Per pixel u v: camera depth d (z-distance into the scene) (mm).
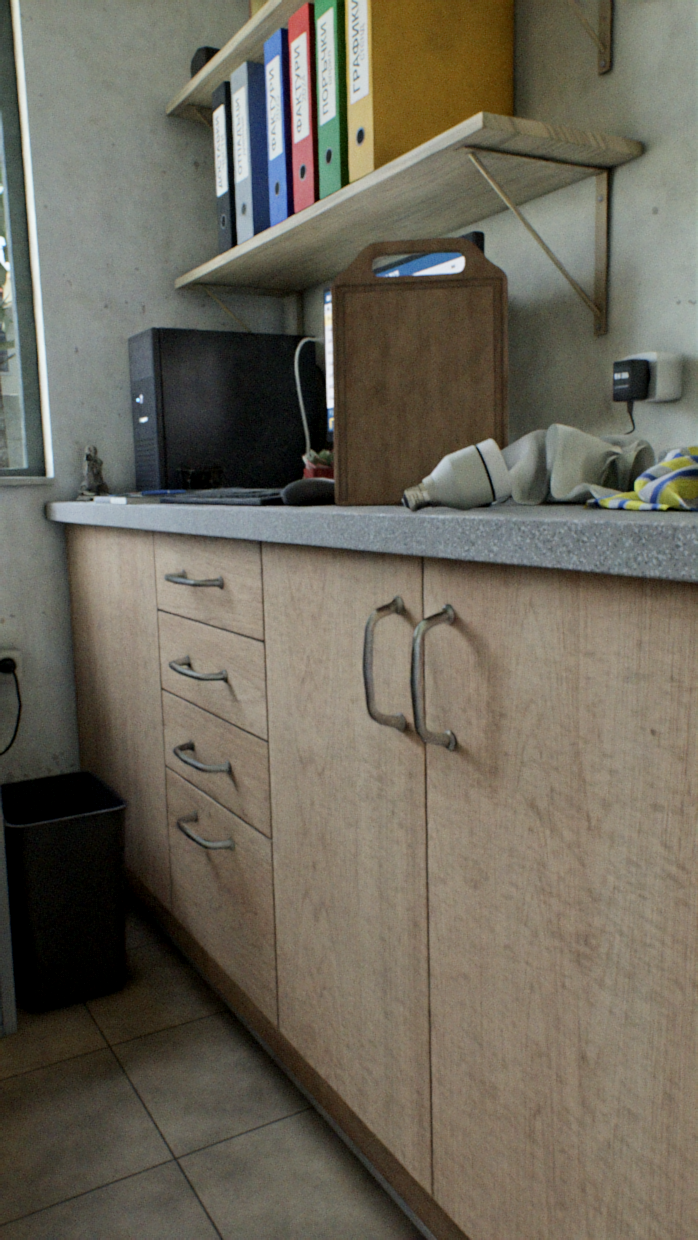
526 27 1668
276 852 1413
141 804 1974
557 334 1664
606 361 1573
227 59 2019
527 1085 946
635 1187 830
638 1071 813
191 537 1598
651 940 786
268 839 1438
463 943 1018
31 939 1793
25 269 2286
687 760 737
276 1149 1437
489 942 978
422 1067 1112
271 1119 1503
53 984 1822
